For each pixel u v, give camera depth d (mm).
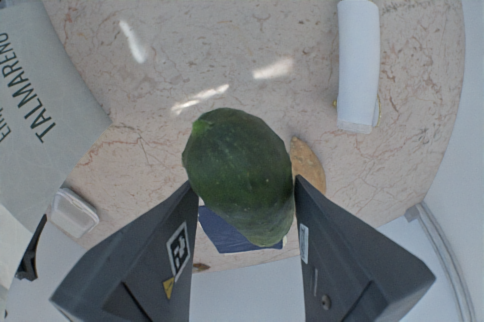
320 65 188
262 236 107
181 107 213
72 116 147
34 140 97
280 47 175
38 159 99
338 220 57
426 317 215
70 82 145
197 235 406
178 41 162
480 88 128
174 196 74
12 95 67
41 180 99
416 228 409
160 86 193
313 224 72
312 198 73
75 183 280
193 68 184
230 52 176
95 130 180
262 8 146
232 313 453
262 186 67
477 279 137
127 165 263
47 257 325
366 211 404
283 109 224
